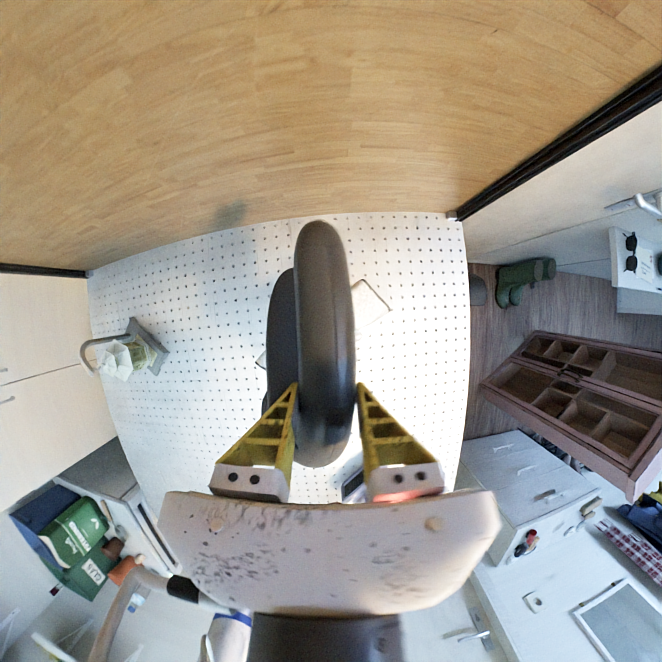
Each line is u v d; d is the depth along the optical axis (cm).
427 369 48.6
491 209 48.2
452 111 14.9
